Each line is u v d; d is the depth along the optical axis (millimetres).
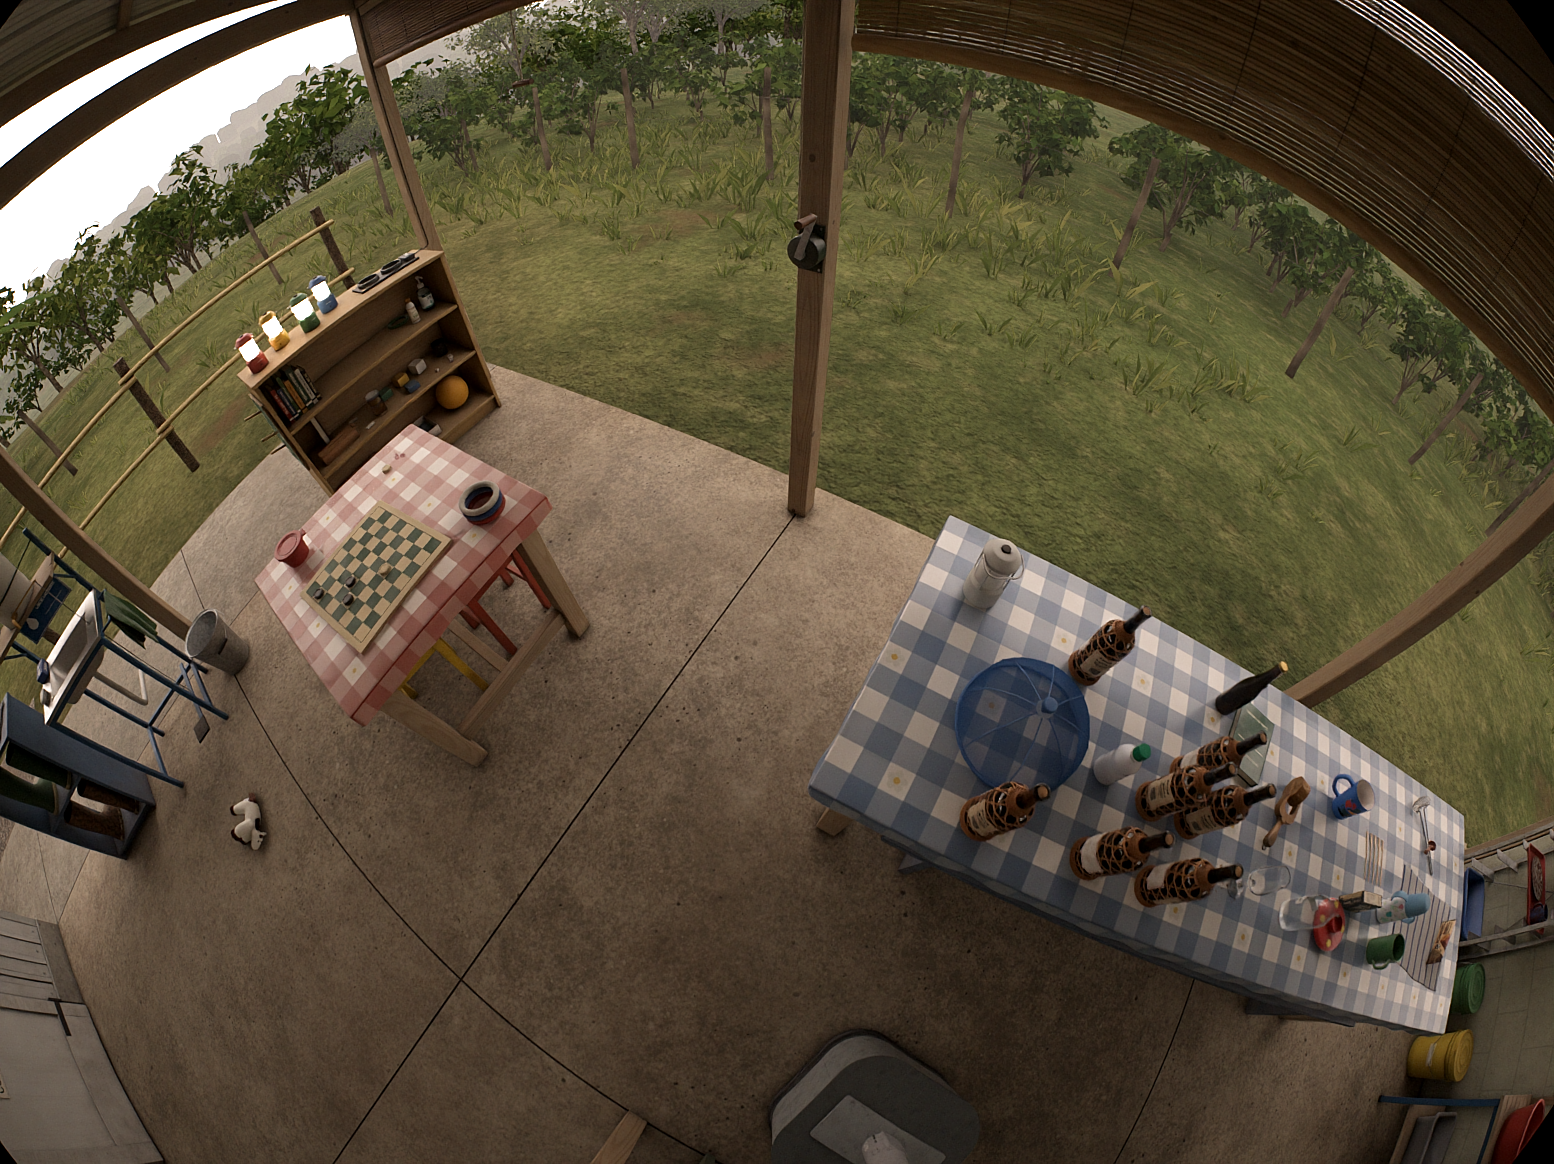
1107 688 1071
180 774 1515
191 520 2443
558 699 1850
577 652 1956
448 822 1576
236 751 1625
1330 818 818
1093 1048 1121
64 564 964
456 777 1669
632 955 1376
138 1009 809
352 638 1128
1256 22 333
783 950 1395
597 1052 1190
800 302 1480
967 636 1153
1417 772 1435
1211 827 782
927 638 1151
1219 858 825
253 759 1617
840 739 1030
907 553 2205
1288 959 654
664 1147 1017
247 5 582
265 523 2379
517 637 1988
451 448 1522
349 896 1378
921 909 1452
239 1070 855
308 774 1616
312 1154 746
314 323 1633
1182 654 1110
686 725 1805
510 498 1390
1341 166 424
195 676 1681
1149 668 1093
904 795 964
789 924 1441
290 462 2676
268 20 705
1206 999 1132
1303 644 1938
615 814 1629
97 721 1567
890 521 2300
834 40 806
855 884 1507
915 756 1007
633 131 5540
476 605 1650
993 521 2346
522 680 1888
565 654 1951
